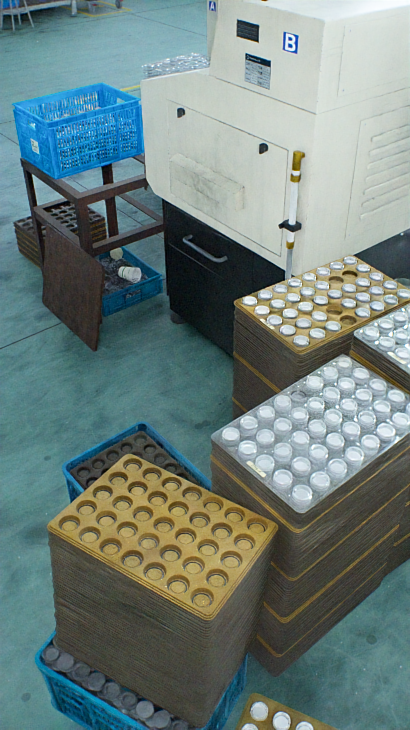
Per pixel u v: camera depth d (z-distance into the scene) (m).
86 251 2.793
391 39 1.877
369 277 1.940
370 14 1.777
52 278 3.041
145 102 2.482
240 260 2.468
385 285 1.892
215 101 2.161
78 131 2.760
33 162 2.869
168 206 2.711
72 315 2.968
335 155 1.984
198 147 2.337
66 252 2.887
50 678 1.590
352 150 2.024
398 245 2.531
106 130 2.812
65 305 2.999
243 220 2.305
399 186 2.283
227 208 2.349
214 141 2.252
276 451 1.441
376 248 2.441
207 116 2.227
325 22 1.689
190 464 2.076
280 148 2.012
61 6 8.570
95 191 2.681
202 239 2.612
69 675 1.542
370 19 1.787
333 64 1.785
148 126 2.533
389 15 1.826
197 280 2.768
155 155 2.577
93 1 8.757
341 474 1.399
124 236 2.893
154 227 2.963
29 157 2.895
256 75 1.962
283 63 1.858
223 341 2.802
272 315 1.778
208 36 3.924
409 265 2.665
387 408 1.560
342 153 2.000
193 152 2.372
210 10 3.817
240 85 2.036
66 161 2.754
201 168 2.355
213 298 2.726
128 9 8.367
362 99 1.934
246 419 1.526
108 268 3.281
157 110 2.442
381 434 1.480
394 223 2.387
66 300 2.981
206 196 2.420
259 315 1.790
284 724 1.468
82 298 2.864
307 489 1.364
